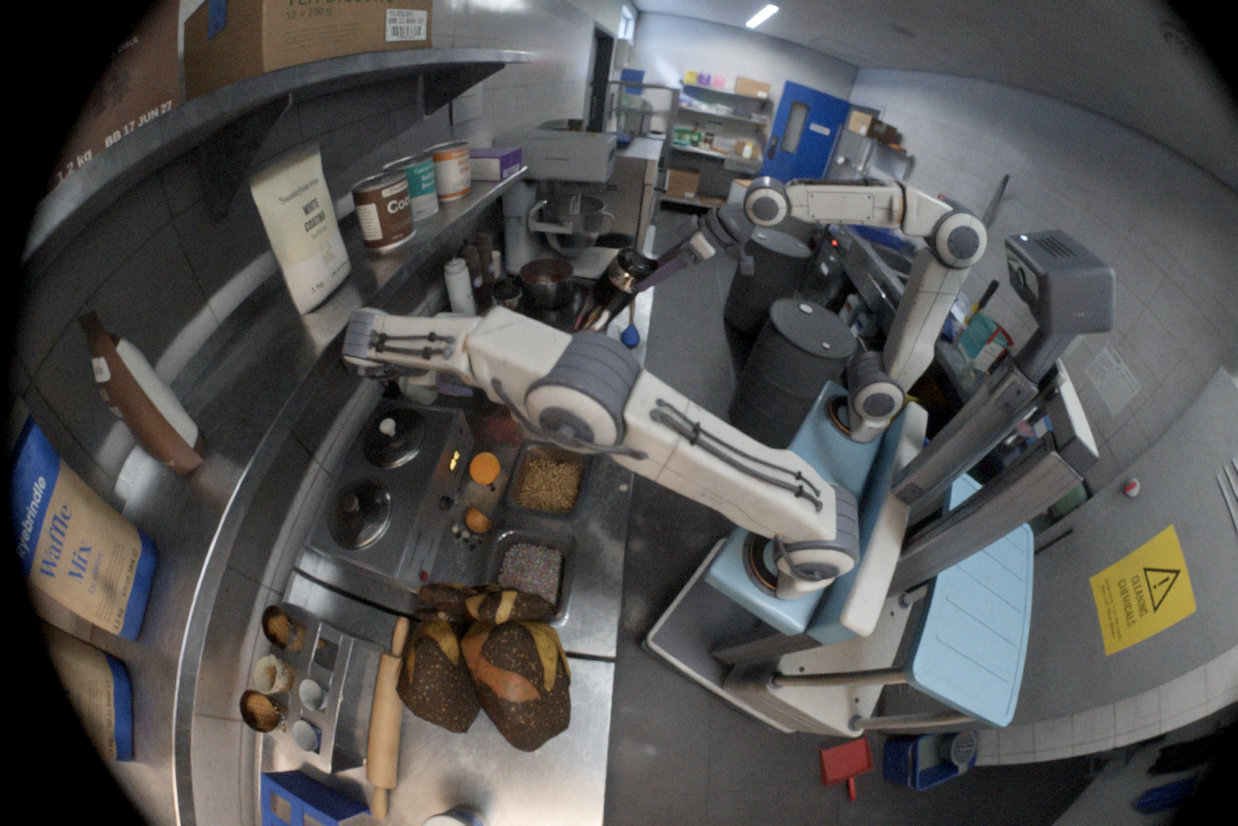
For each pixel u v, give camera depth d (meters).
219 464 0.206
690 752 1.063
